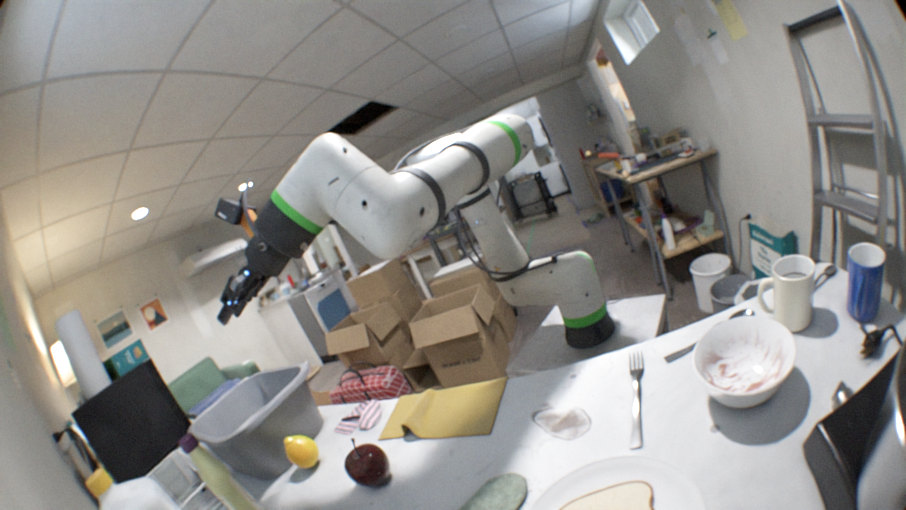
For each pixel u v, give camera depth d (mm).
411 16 1448
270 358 3498
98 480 155
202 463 321
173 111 1071
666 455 274
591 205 5195
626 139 3491
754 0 458
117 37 439
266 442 524
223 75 1104
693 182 1894
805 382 202
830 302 246
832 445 91
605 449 336
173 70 825
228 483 331
